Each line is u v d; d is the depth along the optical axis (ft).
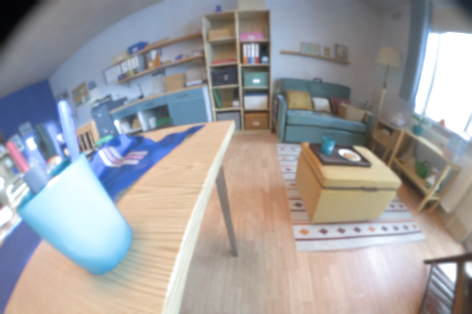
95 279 0.357
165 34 4.433
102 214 0.334
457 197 2.404
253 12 3.519
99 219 0.322
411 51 2.209
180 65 5.894
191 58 5.139
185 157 0.887
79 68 4.270
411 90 3.147
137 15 3.143
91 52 3.836
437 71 2.057
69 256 0.264
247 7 3.272
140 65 5.004
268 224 3.593
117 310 0.302
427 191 3.127
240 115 7.689
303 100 6.194
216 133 1.166
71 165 0.223
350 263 2.764
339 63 5.401
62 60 3.036
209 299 2.462
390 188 2.616
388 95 5.019
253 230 3.493
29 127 3.652
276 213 3.820
